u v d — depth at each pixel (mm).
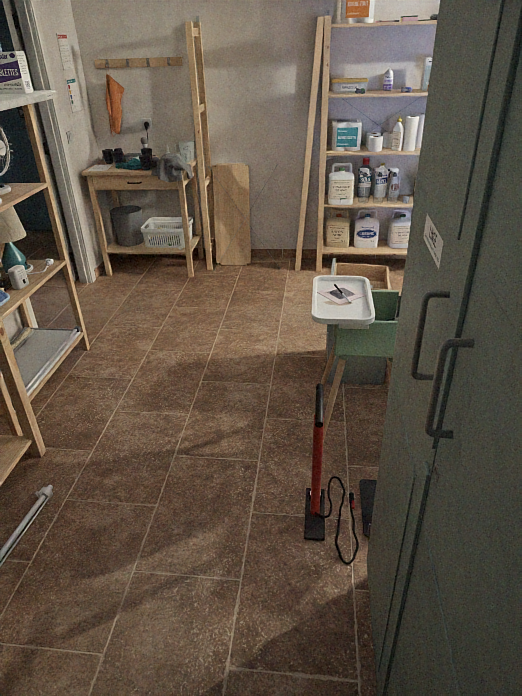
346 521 2050
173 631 1691
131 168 3798
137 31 3725
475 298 667
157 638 1673
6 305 2440
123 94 3962
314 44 3641
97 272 4252
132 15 3675
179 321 3551
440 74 890
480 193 634
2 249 2934
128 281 4171
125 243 4235
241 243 4313
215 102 3917
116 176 3829
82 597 1805
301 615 1724
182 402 2757
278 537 1995
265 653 1621
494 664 558
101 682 1563
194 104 3654
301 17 3565
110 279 4218
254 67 3761
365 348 2090
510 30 550
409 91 3478
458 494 714
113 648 1650
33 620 1738
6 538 2031
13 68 2317
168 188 3832
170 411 2693
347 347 2097
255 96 3863
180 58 3770
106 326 3522
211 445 2458
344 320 1971
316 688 1530
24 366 2858
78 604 1783
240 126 3988
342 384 2853
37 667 1607
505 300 551
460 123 752
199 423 2602
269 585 1821
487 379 611
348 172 3864
